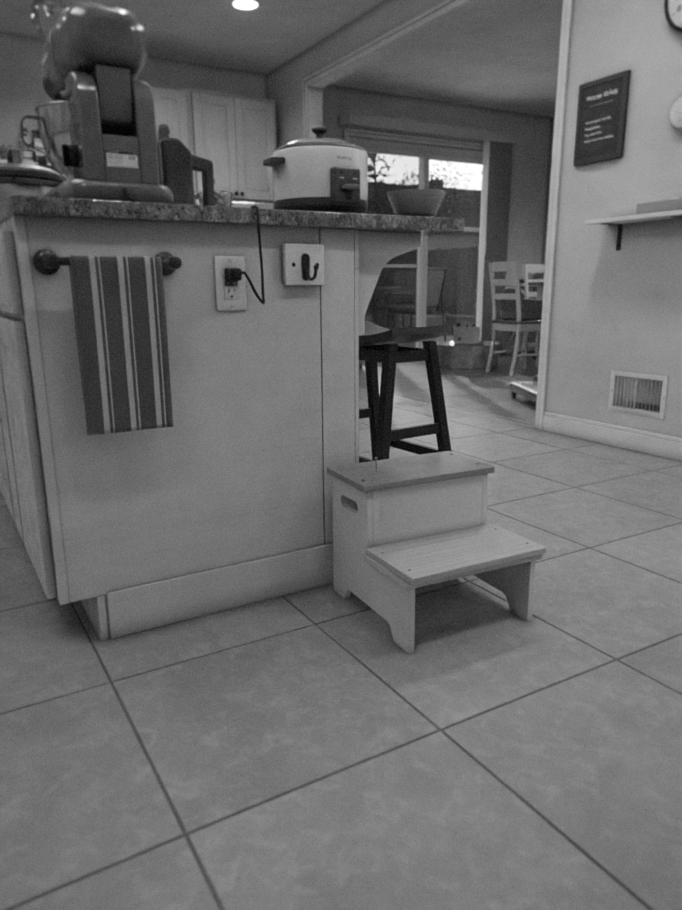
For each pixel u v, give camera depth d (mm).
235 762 1144
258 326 1575
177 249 1450
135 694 1337
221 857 957
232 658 1460
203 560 1626
